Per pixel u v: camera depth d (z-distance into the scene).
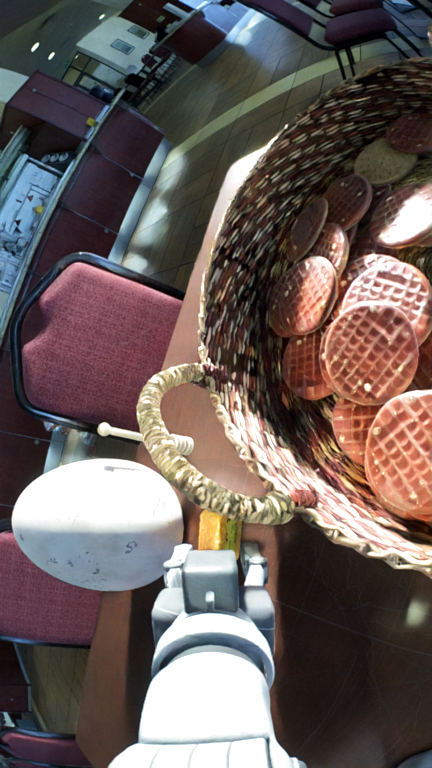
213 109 2.671
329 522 0.154
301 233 0.278
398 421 0.165
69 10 2.258
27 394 0.642
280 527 0.253
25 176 7.647
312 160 0.288
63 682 2.103
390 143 0.220
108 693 0.368
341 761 0.129
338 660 0.179
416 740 0.102
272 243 0.332
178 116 3.548
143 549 0.267
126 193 2.946
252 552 0.210
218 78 2.987
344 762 0.127
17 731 0.584
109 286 0.681
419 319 0.175
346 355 0.208
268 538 0.258
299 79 1.687
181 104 3.715
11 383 2.592
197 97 3.273
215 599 0.116
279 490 0.160
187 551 0.221
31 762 0.641
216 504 0.147
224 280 0.300
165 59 5.285
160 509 0.292
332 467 0.229
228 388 0.257
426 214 0.183
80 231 2.747
